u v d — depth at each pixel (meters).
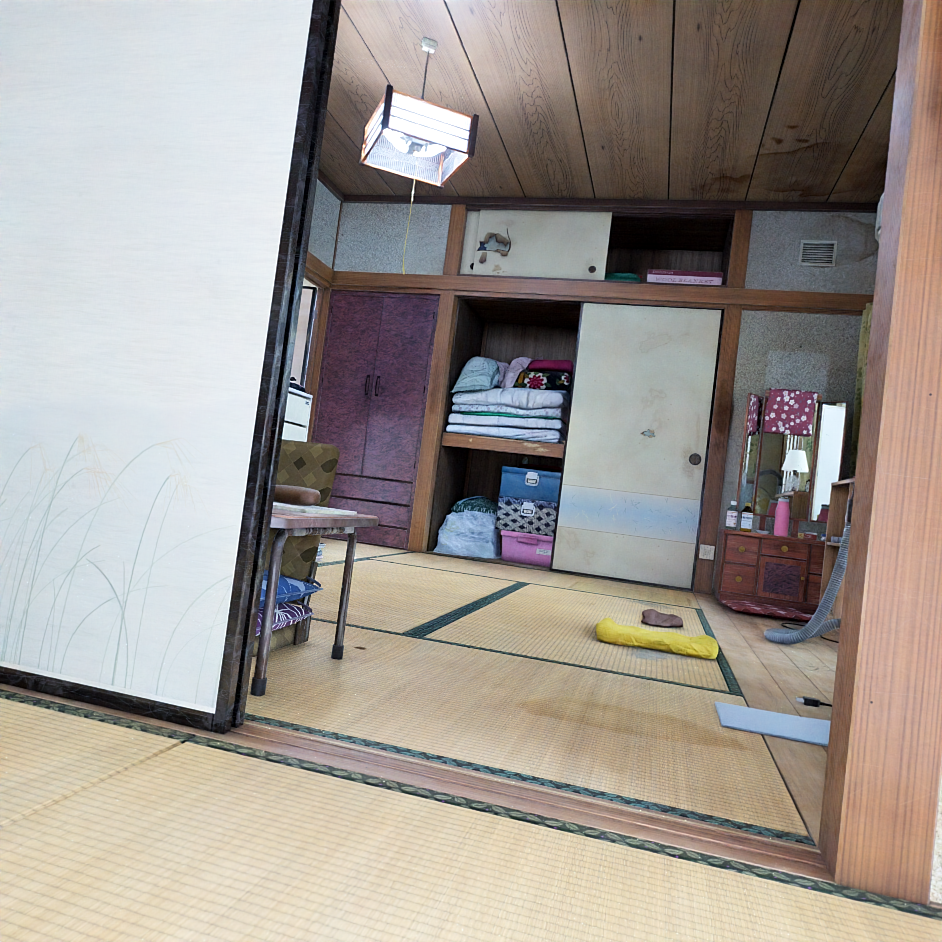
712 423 4.411
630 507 4.514
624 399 4.571
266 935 0.639
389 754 1.105
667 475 4.474
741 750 1.347
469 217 4.950
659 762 1.224
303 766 1.019
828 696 1.908
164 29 1.226
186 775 0.944
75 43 1.270
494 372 5.031
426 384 4.898
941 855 0.854
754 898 0.809
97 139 1.244
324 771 1.011
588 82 3.414
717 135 3.735
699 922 0.746
